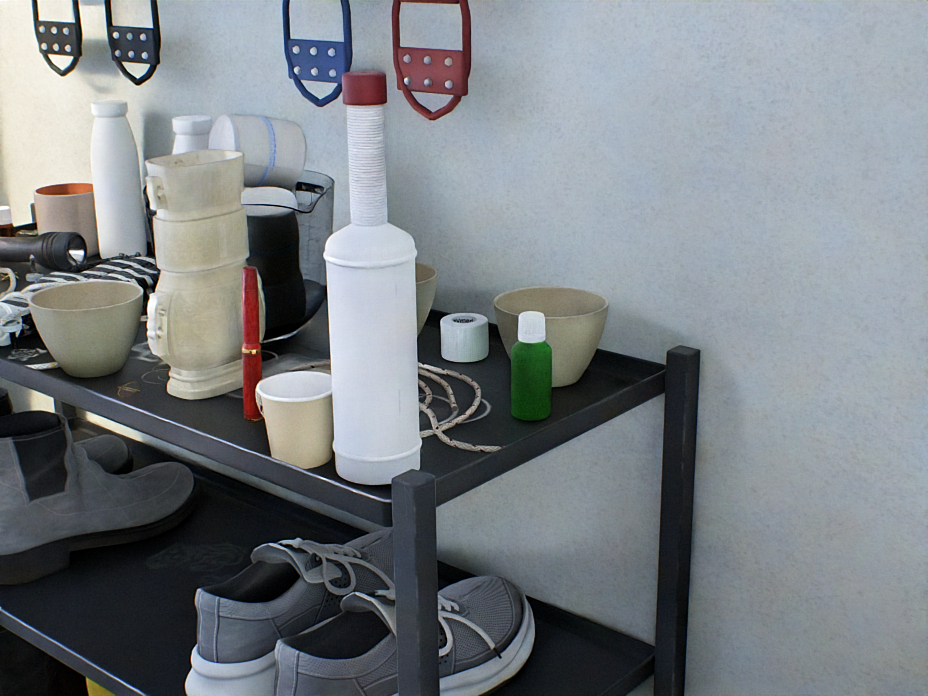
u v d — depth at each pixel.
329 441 0.984
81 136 1.661
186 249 1.075
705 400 1.138
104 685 1.208
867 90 0.974
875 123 0.976
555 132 1.172
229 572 1.413
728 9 1.031
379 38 1.283
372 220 0.902
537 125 1.183
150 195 1.061
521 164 1.206
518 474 1.307
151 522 1.496
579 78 1.140
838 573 1.094
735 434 1.126
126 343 1.173
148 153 1.577
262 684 1.170
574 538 1.279
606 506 1.242
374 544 1.334
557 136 1.171
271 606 1.171
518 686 1.198
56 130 1.695
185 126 1.381
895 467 1.035
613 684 1.170
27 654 1.497
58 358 1.165
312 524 1.519
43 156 1.730
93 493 1.439
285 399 0.951
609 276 1.172
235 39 1.423
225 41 1.434
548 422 1.059
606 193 1.152
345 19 1.247
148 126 1.564
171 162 1.100
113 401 1.076
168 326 1.089
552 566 1.308
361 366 0.917
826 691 1.131
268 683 1.173
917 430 1.015
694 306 1.121
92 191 1.570
